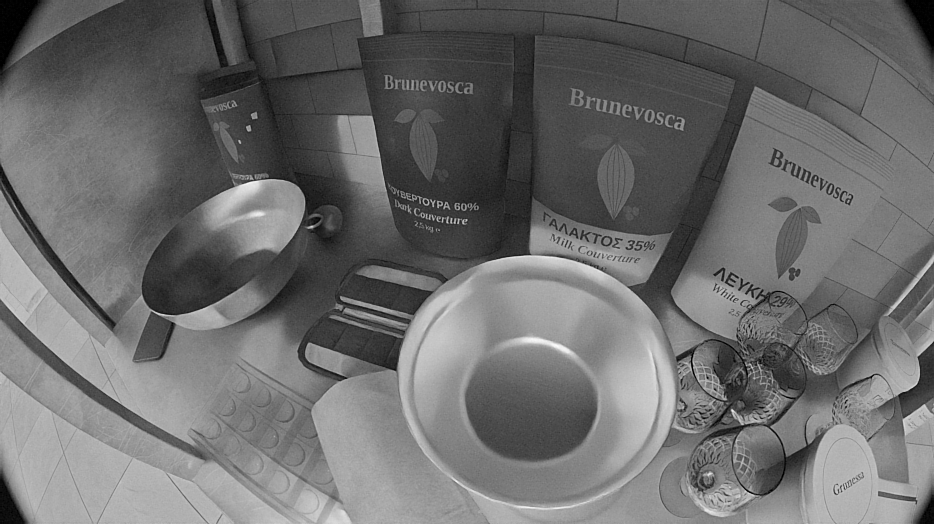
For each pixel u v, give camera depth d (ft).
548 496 0.752
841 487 0.451
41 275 0.814
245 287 1.114
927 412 0.616
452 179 1.402
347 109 2.020
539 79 1.081
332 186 2.304
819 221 0.809
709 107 0.886
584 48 0.939
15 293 1.996
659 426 0.804
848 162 0.650
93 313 1.208
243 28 1.739
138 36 1.053
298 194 1.586
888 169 0.535
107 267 1.389
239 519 0.826
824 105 0.829
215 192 2.157
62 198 0.959
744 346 1.019
